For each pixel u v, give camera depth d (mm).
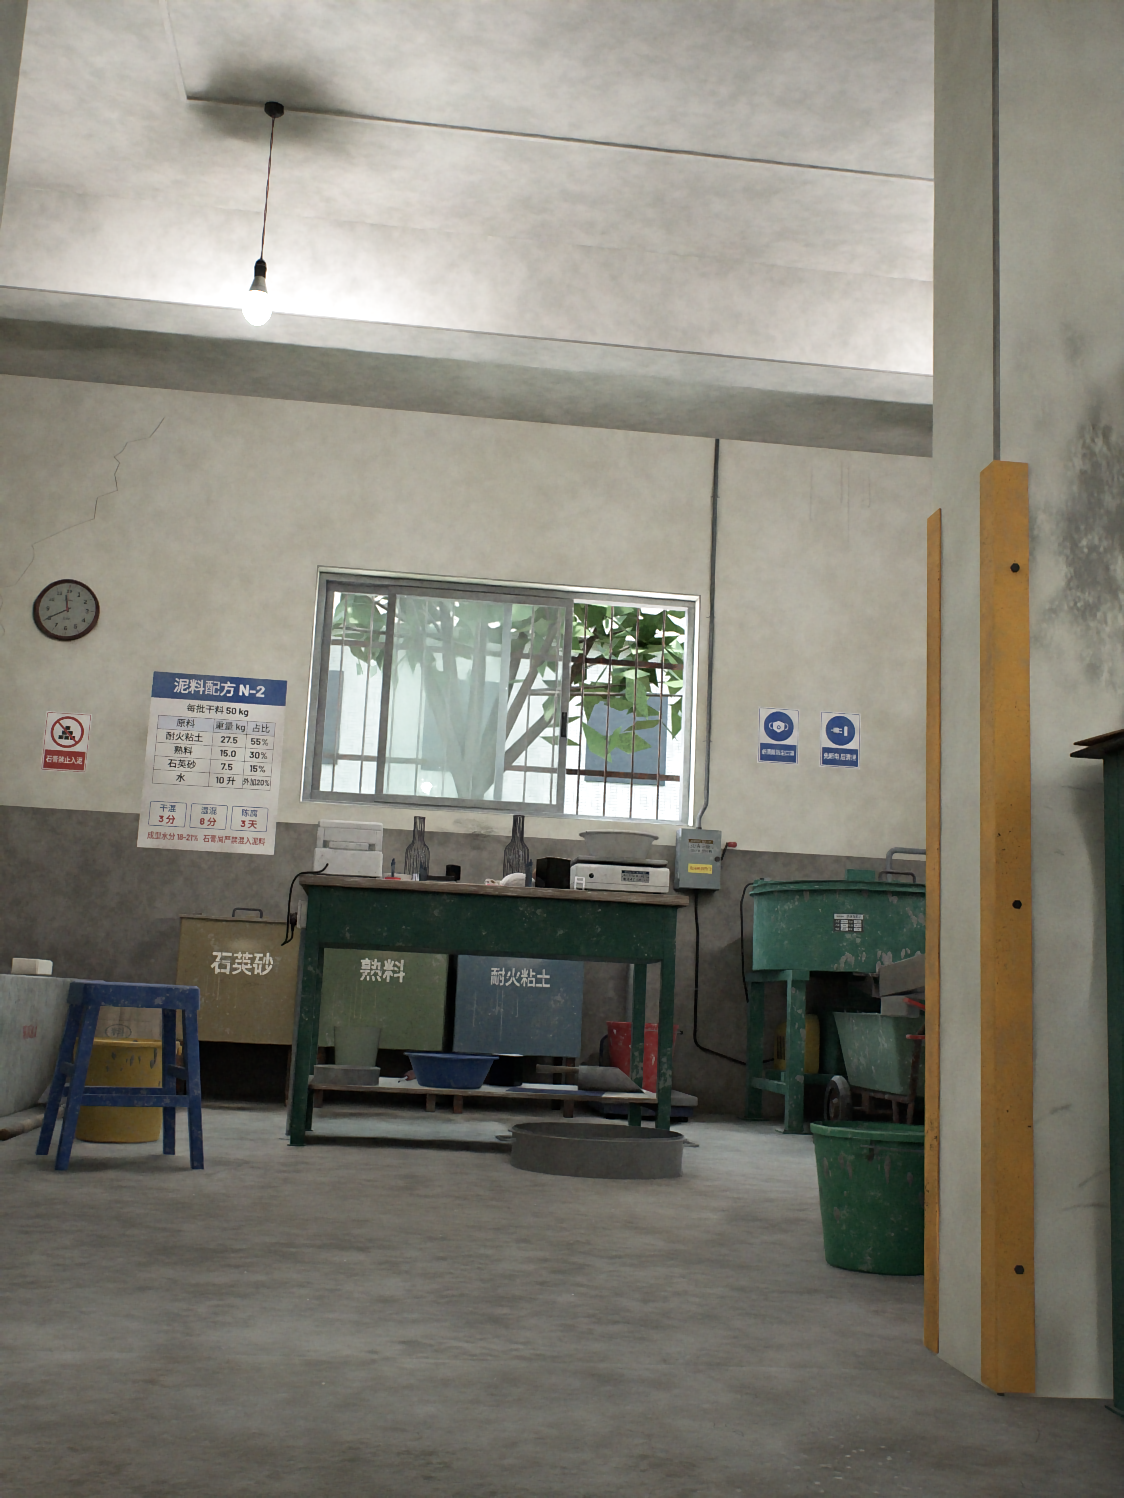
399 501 6909
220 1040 5822
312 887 4470
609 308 5365
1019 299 2037
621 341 5349
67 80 4556
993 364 2023
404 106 4606
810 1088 6680
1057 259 2054
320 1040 5866
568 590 7008
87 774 6540
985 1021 1894
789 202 5044
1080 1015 1880
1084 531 1991
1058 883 1906
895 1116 5074
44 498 6719
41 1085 5315
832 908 5800
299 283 5244
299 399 6915
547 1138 3928
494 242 5356
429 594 6946
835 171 4825
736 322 5414
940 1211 2011
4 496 6699
